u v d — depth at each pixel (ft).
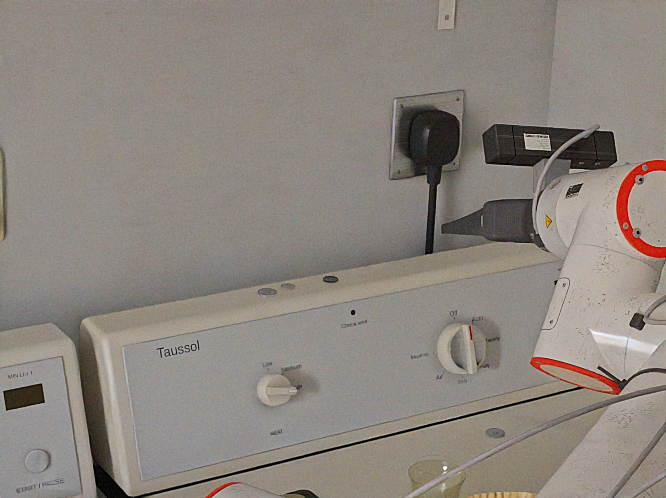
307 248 7.217
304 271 7.249
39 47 6.253
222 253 6.992
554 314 4.367
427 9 7.144
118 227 6.686
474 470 6.378
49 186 6.464
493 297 6.897
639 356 4.227
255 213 7.015
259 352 6.339
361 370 6.571
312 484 6.224
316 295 6.492
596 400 7.012
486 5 7.305
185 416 6.181
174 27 6.528
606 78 7.301
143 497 6.085
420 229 7.517
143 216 6.731
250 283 7.117
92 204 6.589
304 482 6.236
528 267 6.991
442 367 6.767
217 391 6.248
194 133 6.732
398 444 6.560
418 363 6.708
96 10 6.328
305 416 6.441
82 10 6.297
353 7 6.940
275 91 6.871
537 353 4.367
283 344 6.393
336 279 6.629
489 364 6.886
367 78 7.095
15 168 6.362
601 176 4.458
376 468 6.363
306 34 6.861
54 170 6.453
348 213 7.273
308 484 6.222
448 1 7.173
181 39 6.562
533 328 7.003
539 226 4.698
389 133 7.251
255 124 6.872
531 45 7.513
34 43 6.237
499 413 6.859
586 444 3.778
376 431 6.614
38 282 6.574
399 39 7.117
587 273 4.339
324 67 6.961
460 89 7.380
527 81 7.569
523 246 7.095
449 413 6.793
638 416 3.832
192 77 6.643
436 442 6.589
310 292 6.505
